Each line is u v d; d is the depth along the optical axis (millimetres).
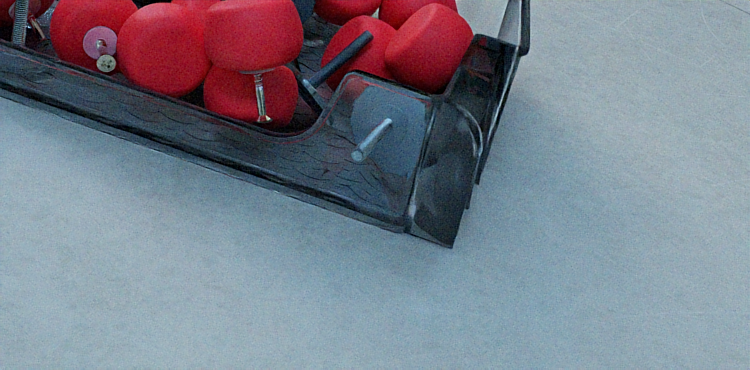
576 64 724
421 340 490
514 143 633
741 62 777
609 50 749
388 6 656
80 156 541
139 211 519
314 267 513
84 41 563
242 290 491
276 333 475
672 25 801
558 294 535
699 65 760
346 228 541
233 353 461
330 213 547
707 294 560
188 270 494
